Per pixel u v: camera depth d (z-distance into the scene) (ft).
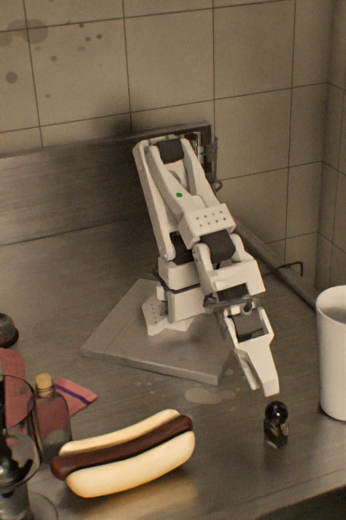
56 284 3.571
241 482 2.401
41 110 3.782
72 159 3.887
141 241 3.941
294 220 4.718
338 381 2.543
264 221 4.631
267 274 3.555
